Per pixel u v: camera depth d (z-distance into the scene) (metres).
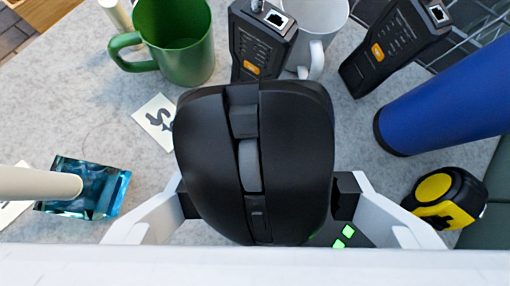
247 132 0.067
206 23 0.254
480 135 0.194
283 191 0.074
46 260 0.060
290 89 0.062
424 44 0.192
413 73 0.328
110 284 0.055
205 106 0.065
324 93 0.067
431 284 0.052
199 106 0.066
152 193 0.252
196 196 0.082
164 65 0.236
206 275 0.056
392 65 0.229
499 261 0.057
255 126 0.066
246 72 0.234
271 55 0.186
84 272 0.057
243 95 0.066
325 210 0.080
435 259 0.058
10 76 0.264
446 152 0.305
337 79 0.312
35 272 0.058
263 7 0.163
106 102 0.269
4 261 0.060
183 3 0.243
